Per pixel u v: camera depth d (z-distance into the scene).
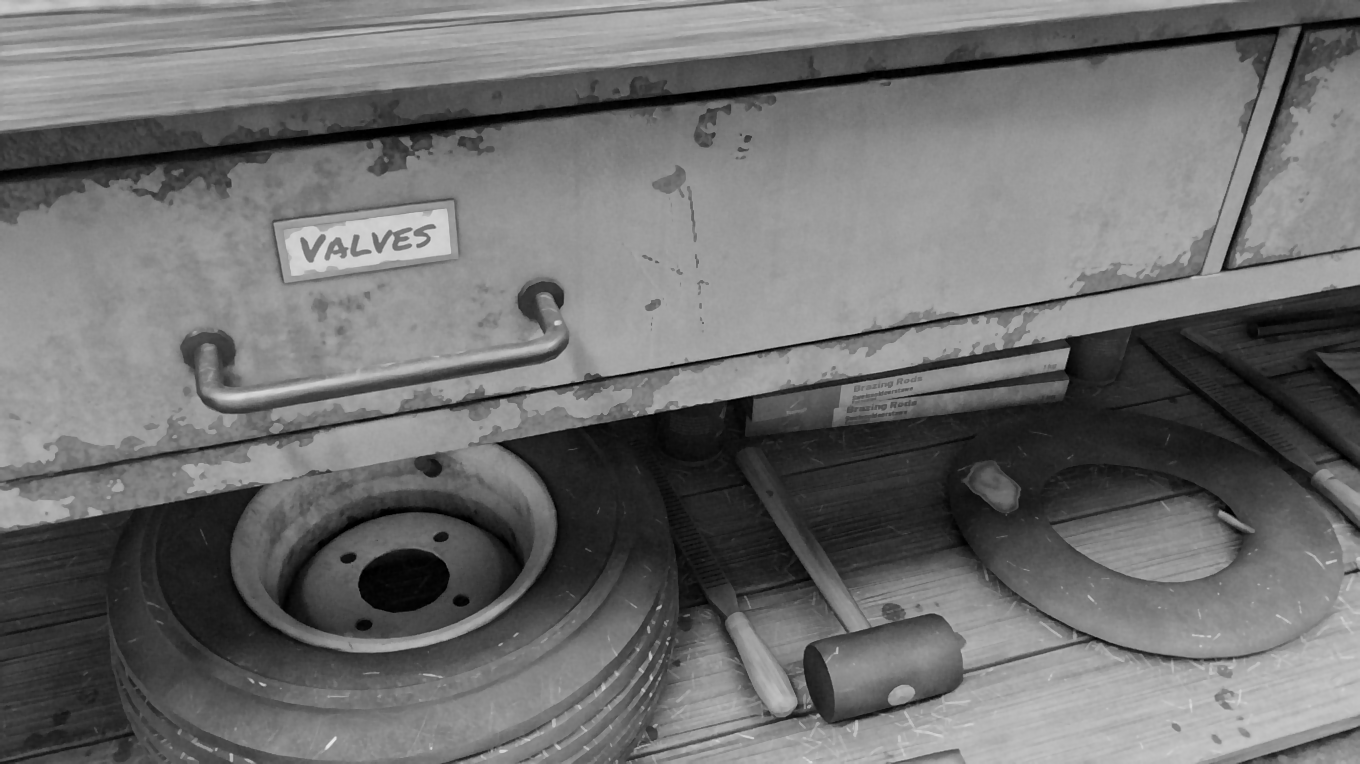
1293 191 0.629
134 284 0.464
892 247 0.568
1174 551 1.146
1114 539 1.156
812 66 0.503
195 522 0.905
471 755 0.798
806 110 0.512
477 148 0.476
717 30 0.438
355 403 0.525
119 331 0.472
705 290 0.548
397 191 0.475
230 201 0.457
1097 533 1.162
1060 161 0.570
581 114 0.482
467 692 0.794
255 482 0.534
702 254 0.537
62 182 0.434
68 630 1.034
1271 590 1.078
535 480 0.969
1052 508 1.187
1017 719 0.992
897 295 0.586
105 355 0.476
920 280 0.585
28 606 1.054
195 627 0.825
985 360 1.268
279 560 0.950
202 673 0.801
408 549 1.070
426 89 0.458
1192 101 0.574
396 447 0.547
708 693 1.003
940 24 0.465
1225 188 0.613
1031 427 1.246
